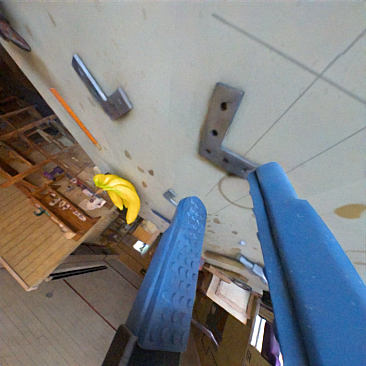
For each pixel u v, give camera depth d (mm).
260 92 70
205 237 380
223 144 107
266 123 79
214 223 255
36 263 1729
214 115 89
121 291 4797
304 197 103
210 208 214
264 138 86
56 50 133
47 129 3501
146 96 114
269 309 424
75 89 169
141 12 72
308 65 55
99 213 2172
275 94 67
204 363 3726
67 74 153
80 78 146
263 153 94
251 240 219
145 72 97
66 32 109
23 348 1715
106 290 4219
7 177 2045
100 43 100
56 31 114
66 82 168
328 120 64
